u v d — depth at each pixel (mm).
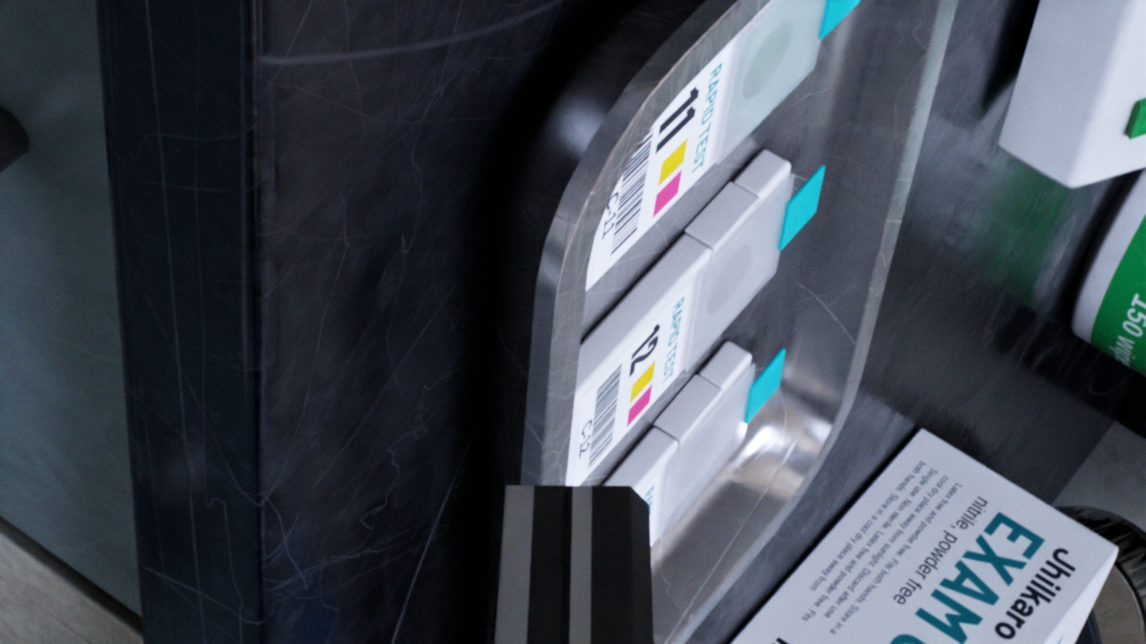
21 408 494
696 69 377
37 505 518
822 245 534
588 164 367
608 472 512
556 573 251
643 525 261
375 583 443
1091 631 849
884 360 688
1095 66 611
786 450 580
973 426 855
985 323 779
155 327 370
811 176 494
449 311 406
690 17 375
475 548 479
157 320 368
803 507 699
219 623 420
